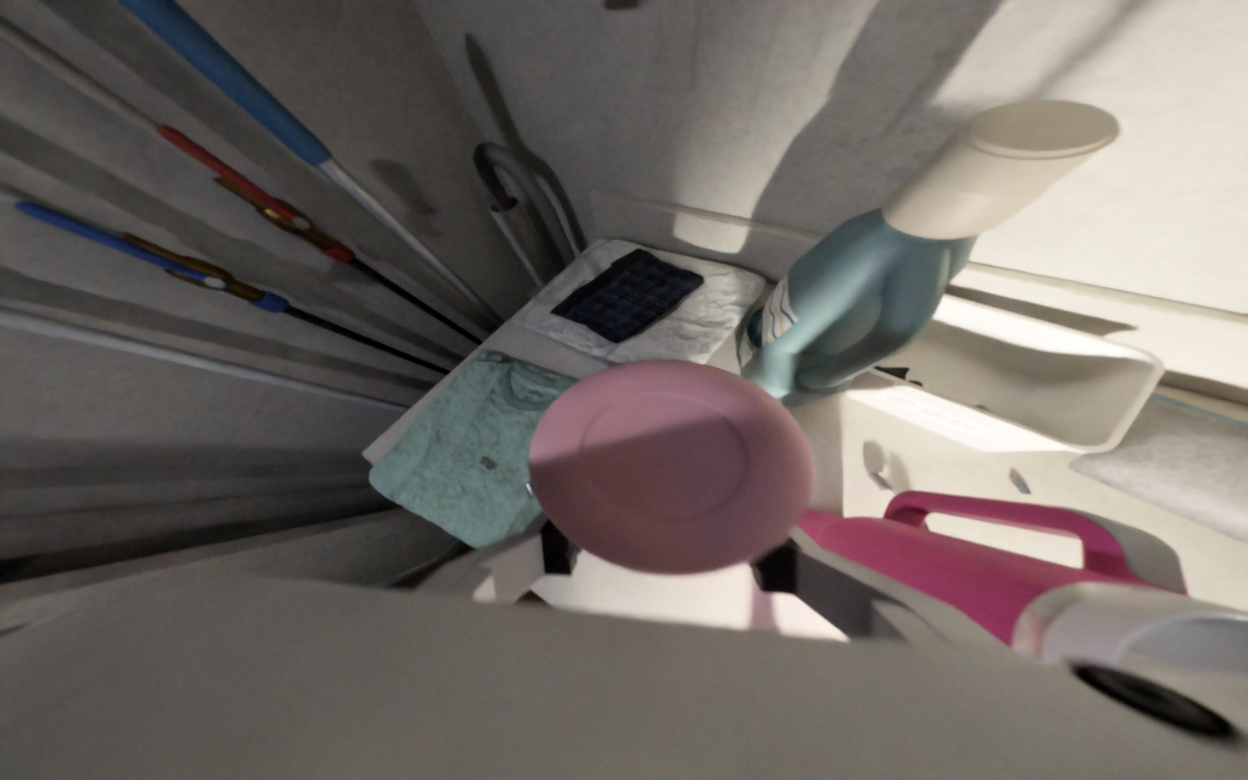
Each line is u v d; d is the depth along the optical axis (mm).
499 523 313
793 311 229
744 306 356
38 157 219
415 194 414
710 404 64
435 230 465
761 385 293
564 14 256
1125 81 165
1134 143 182
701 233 388
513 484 335
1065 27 159
